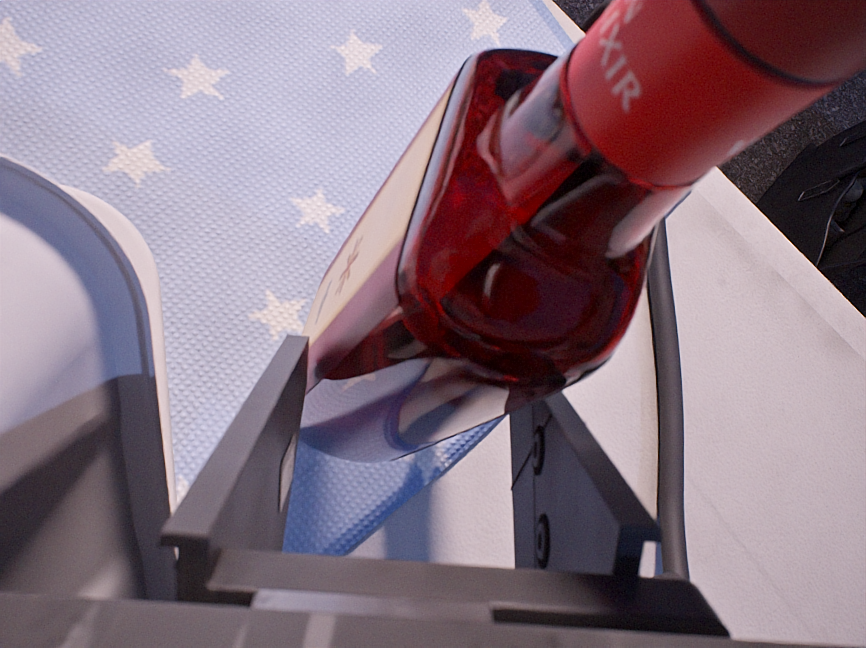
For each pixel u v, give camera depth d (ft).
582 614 0.232
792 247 0.927
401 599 0.229
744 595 0.773
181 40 0.742
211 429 0.653
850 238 3.899
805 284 0.912
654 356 0.817
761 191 4.249
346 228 0.742
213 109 0.733
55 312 0.331
